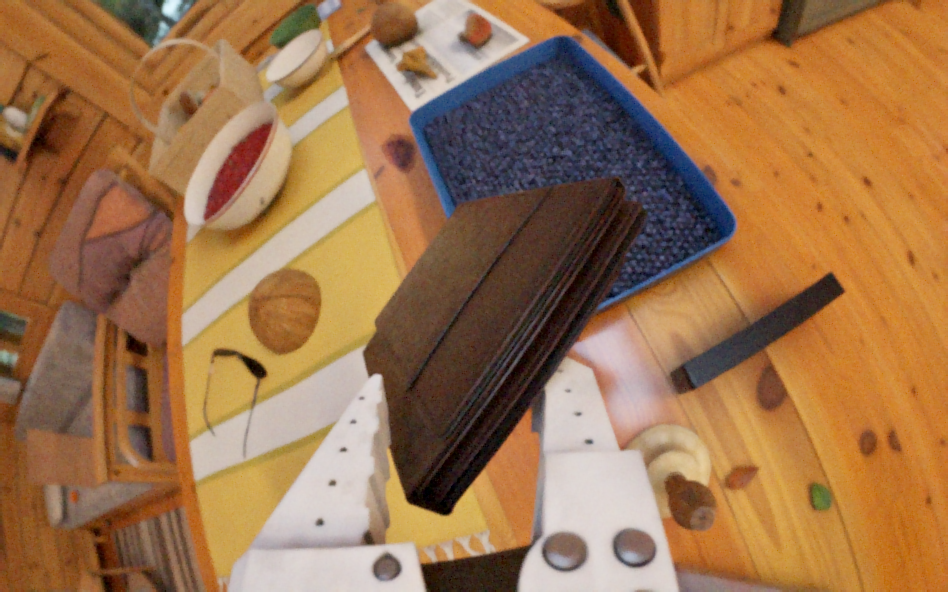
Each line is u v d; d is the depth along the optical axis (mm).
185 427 527
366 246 470
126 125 842
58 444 1021
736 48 1079
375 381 104
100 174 748
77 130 751
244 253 579
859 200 793
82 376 1247
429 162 426
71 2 477
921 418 550
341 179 532
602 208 89
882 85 797
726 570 225
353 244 480
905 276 673
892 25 787
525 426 336
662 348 310
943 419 505
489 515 321
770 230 295
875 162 782
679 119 364
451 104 464
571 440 75
